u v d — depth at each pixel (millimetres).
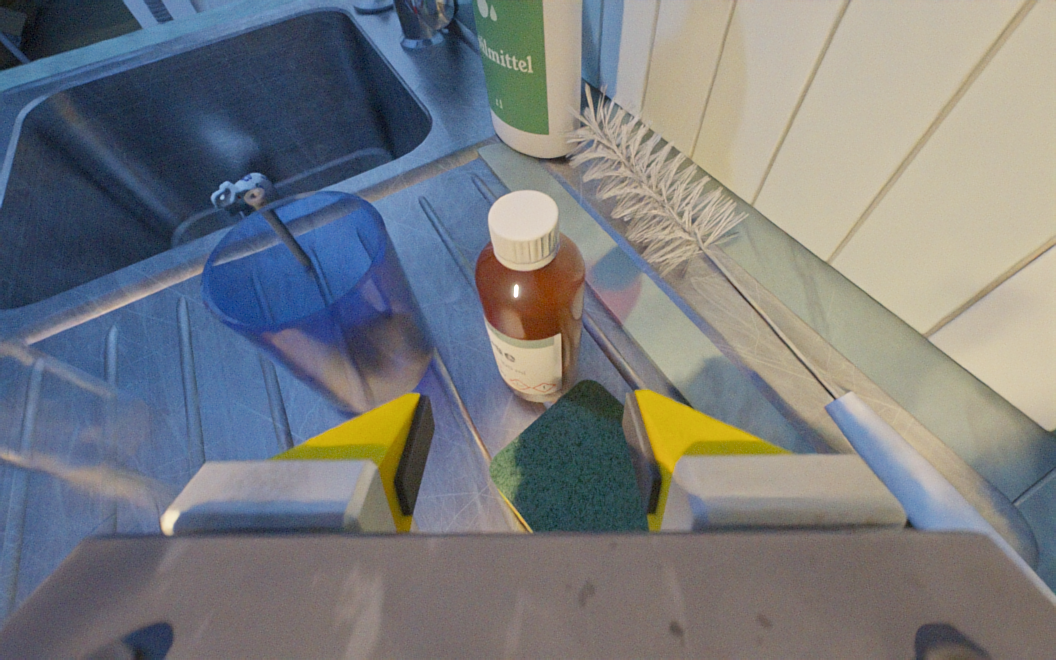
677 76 294
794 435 207
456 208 322
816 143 229
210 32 525
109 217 505
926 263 209
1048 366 184
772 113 244
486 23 274
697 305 250
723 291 253
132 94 513
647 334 245
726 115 272
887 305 235
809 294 250
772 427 210
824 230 248
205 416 246
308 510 61
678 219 239
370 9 512
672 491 70
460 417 229
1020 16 150
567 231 294
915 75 180
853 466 65
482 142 355
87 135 513
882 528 59
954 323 209
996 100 162
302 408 243
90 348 280
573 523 168
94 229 469
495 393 237
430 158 348
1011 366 196
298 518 61
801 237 263
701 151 304
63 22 3137
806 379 220
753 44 235
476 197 327
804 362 202
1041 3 142
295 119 612
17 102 468
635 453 91
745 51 241
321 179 659
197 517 62
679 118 309
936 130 182
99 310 296
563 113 302
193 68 523
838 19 197
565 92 290
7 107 464
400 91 444
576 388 198
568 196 313
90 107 503
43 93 475
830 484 62
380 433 84
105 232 484
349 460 70
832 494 61
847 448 200
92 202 490
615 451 181
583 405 193
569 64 276
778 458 66
